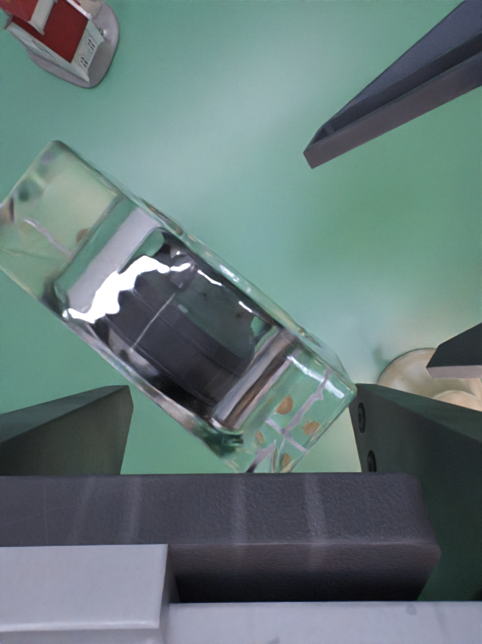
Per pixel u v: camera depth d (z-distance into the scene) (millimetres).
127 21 357
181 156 366
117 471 136
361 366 380
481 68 87
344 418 385
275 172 366
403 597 53
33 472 82
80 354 385
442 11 351
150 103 363
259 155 365
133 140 366
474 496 71
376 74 356
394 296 374
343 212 368
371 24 353
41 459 85
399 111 100
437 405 105
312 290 375
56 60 339
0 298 382
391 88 109
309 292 375
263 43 356
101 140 366
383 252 370
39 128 367
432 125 359
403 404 106
